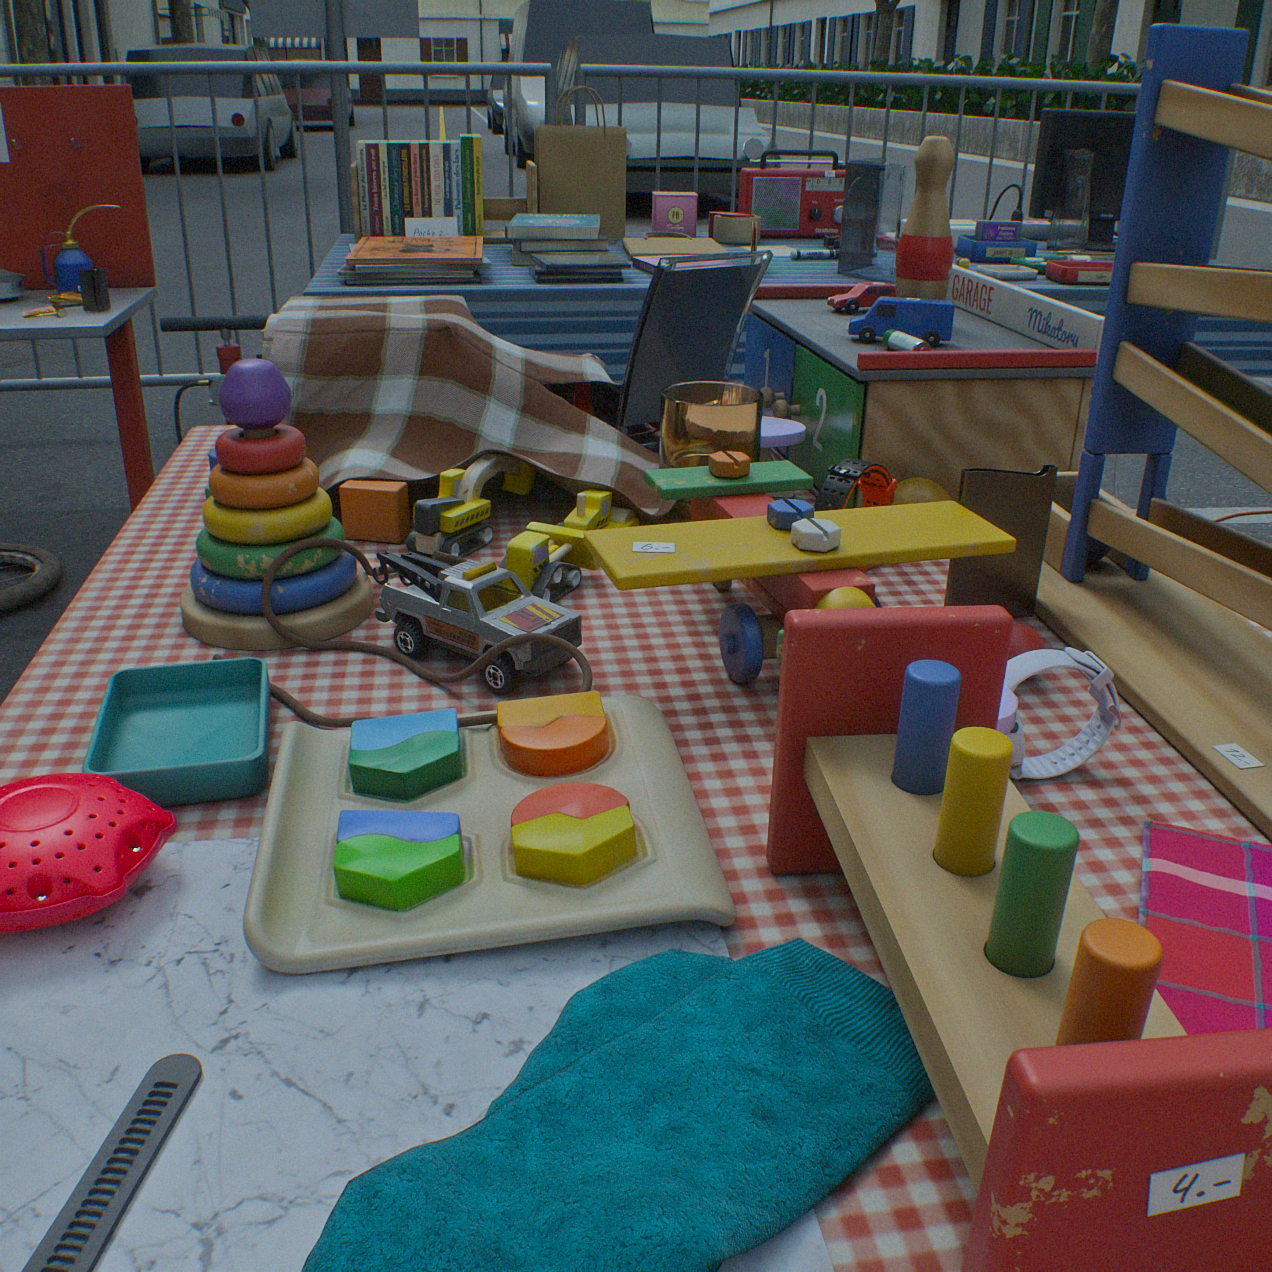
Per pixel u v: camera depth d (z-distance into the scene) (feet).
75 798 1.571
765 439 3.030
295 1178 1.183
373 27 14.016
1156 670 2.178
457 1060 1.336
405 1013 1.402
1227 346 6.944
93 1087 1.282
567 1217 1.054
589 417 3.319
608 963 1.490
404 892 1.511
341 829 1.601
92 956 1.476
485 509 2.779
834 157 8.299
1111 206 8.309
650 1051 1.276
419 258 6.269
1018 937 1.133
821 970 1.429
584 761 1.788
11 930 1.459
